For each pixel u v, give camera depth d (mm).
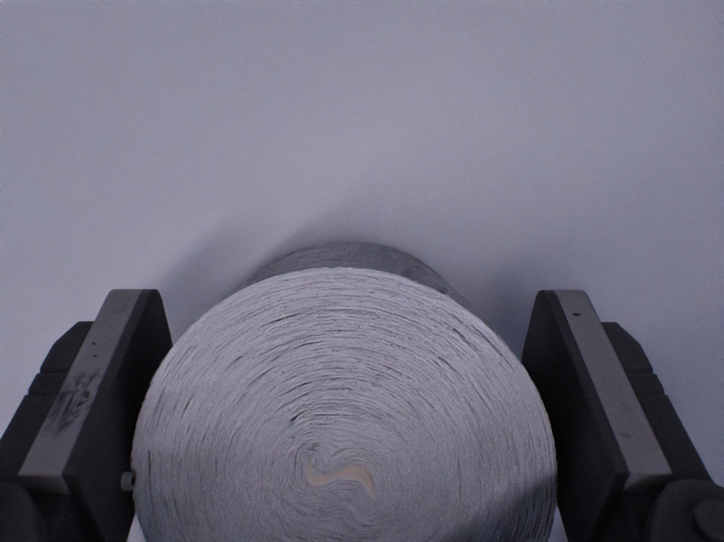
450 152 132
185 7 128
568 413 89
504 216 134
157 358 102
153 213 134
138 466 89
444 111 131
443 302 85
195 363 87
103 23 129
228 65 130
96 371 84
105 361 86
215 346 86
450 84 130
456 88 130
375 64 130
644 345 138
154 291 100
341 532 90
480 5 128
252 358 87
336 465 88
